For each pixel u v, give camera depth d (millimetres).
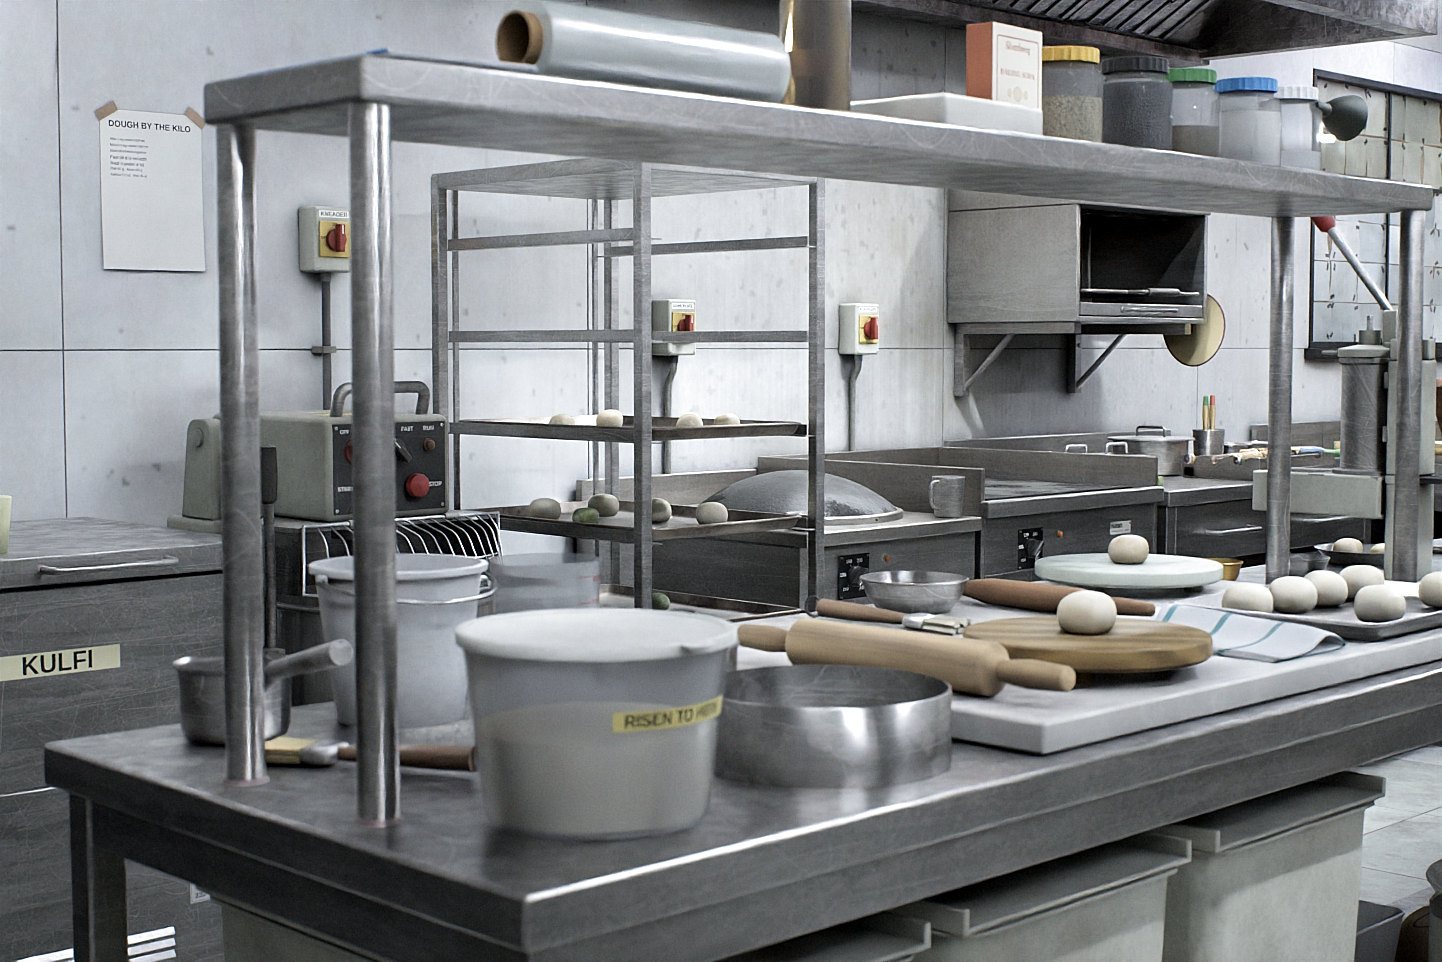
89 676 2969
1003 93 2161
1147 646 1917
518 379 4389
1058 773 1696
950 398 5440
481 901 1326
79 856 1783
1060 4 5443
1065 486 4923
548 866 1368
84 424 3678
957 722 1799
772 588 4072
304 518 3445
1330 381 6890
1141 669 1897
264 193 3920
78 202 3648
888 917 1696
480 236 4297
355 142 1451
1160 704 1855
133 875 3034
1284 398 2735
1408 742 2189
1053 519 4607
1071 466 5070
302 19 3961
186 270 3800
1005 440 5571
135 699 3023
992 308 5295
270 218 3933
